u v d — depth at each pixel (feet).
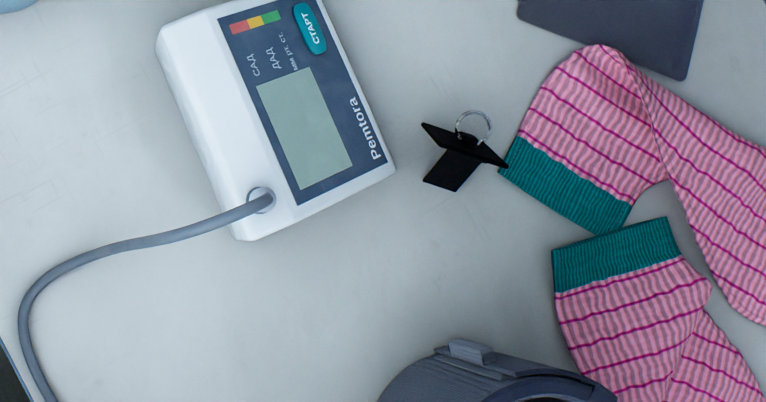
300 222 2.084
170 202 2.086
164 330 2.031
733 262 2.071
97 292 2.044
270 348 2.029
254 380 2.015
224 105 1.906
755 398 2.011
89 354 2.017
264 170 1.883
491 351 1.738
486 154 1.990
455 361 1.889
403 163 2.115
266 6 2.020
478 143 2.016
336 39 2.081
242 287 2.053
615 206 2.090
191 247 2.068
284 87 1.966
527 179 2.100
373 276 2.064
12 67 2.135
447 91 2.149
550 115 2.128
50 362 2.012
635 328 1.991
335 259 2.070
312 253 2.071
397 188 2.103
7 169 2.091
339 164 1.961
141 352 2.021
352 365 2.025
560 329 2.049
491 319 2.051
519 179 2.099
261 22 1.999
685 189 2.068
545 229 2.092
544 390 1.599
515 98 2.150
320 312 2.046
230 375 2.016
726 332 2.053
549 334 2.046
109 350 2.020
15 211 2.073
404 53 2.164
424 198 2.100
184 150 2.109
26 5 2.133
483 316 2.052
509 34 2.179
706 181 2.069
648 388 1.944
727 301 2.068
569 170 2.105
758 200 2.088
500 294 2.062
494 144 2.128
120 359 2.017
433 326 2.045
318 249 2.073
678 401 1.993
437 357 1.974
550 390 1.599
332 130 1.984
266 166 1.884
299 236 2.078
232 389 2.010
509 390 1.598
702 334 2.038
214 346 2.027
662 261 2.049
